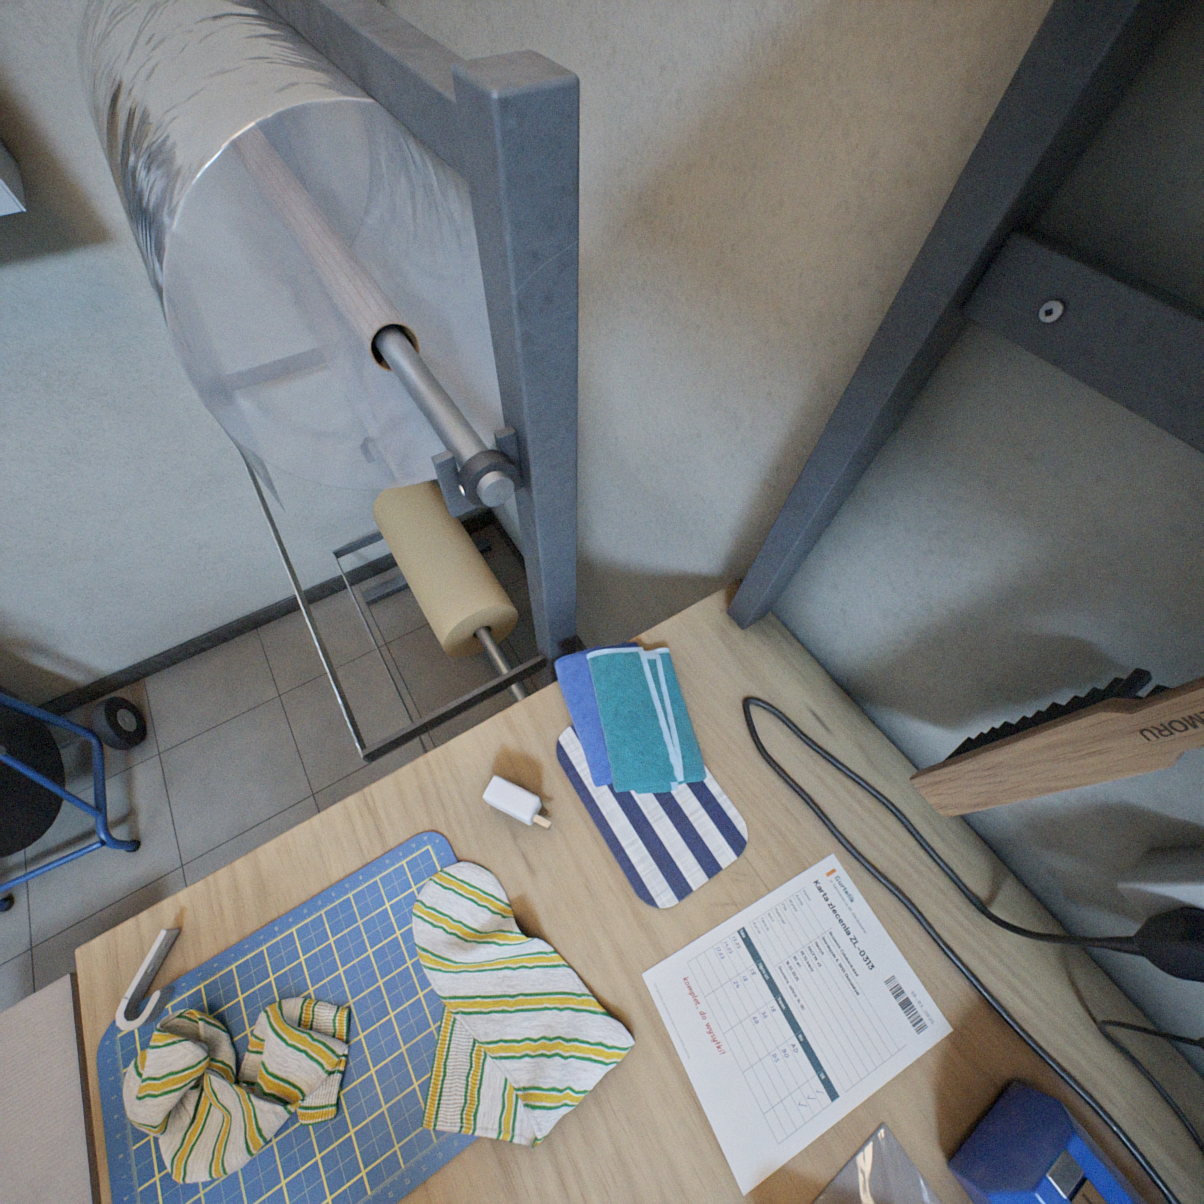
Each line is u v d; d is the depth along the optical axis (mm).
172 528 1210
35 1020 894
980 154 229
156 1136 368
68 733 1422
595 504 938
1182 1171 374
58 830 1297
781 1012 417
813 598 542
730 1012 416
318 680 1512
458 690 1502
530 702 548
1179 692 230
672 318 531
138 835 1294
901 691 494
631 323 595
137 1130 375
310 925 441
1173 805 333
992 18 243
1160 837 349
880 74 289
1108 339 232
